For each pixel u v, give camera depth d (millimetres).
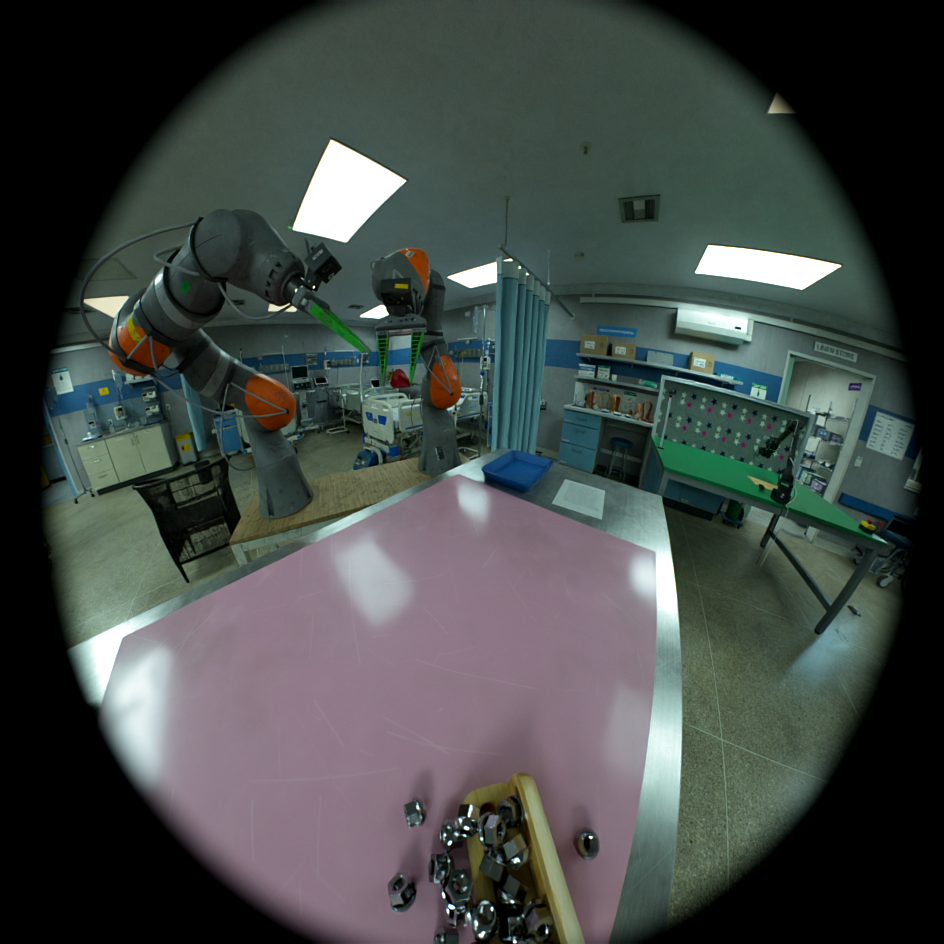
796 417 1223
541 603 372
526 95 560
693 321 1994
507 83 512
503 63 427
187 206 639
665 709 193
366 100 537
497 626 332
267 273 252
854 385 1149
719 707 618
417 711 213
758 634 858
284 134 562
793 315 1261
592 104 538
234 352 3302
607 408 2977
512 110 646
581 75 424
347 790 128
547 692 239
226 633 224
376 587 380
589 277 2560
